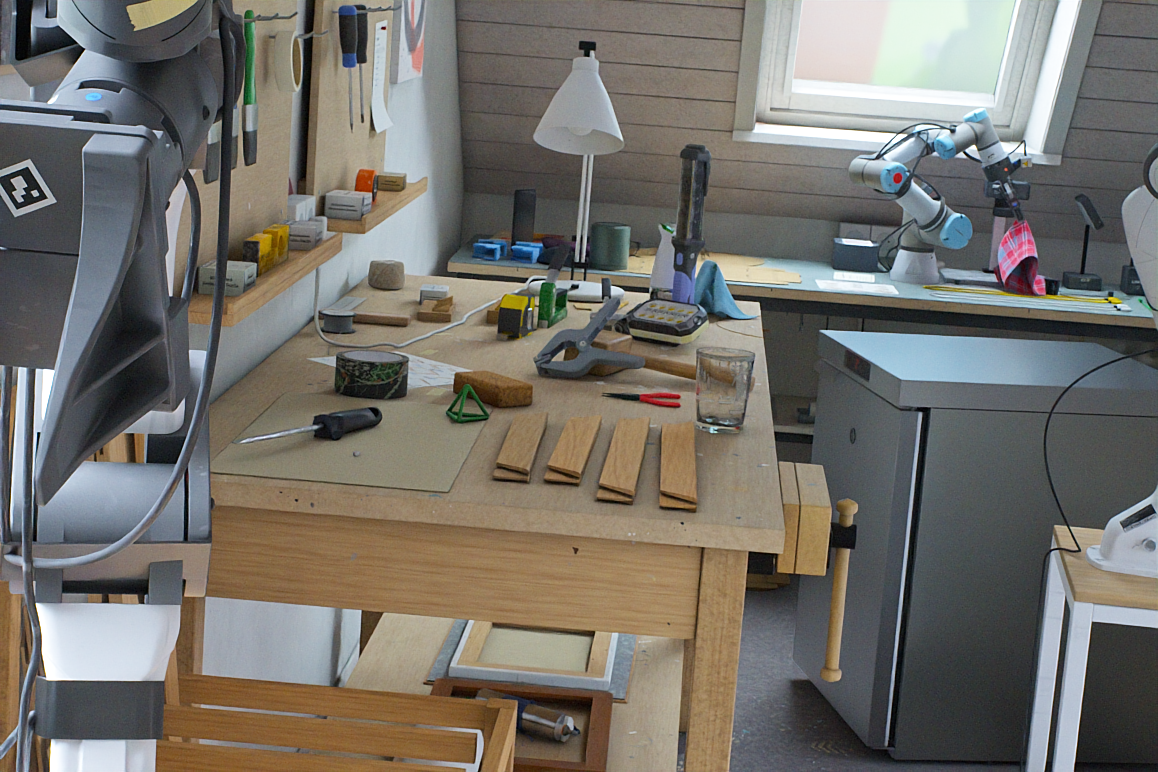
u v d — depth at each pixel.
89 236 0.777
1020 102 6.373
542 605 2.832
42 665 2.395
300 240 3.460
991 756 4.711
